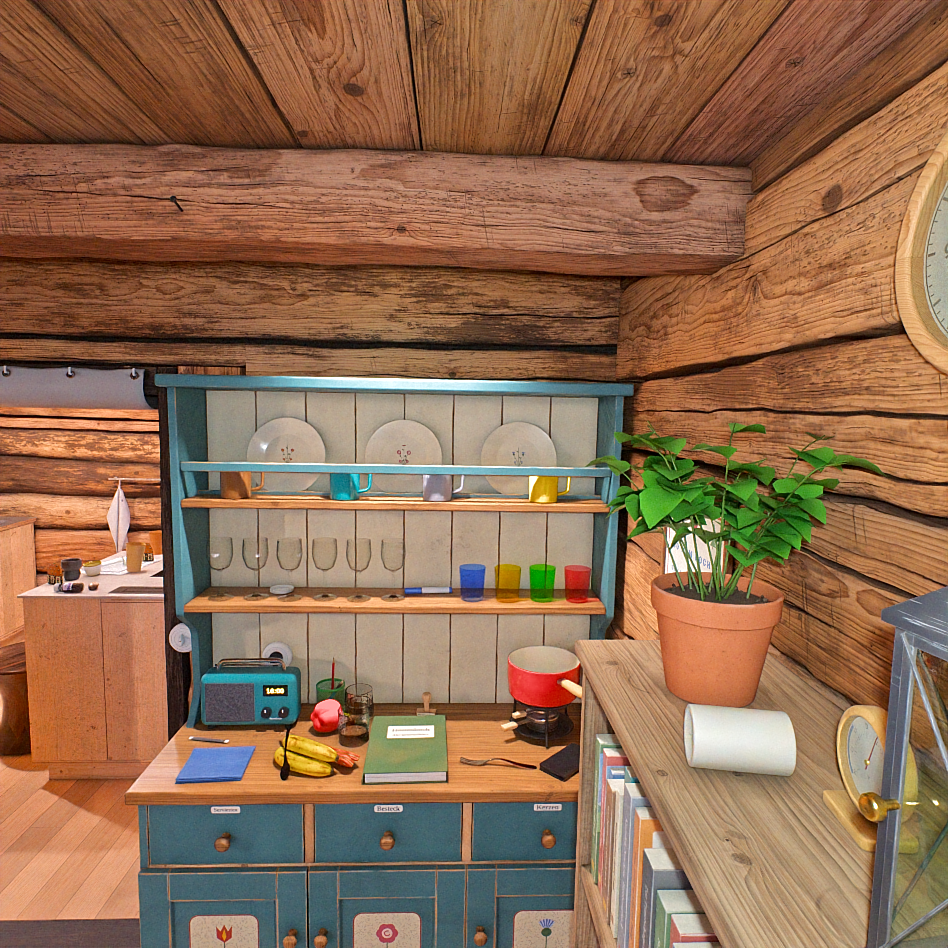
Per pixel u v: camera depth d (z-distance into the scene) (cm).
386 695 191.0
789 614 88.6
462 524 186.6
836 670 77.5
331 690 177.9
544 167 100.7
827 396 79.8
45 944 209.4
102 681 293.6
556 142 95.9
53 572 302.9
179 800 145.5
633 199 102.1
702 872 47.7
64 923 218.0
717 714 60.8
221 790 146.6
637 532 81.7
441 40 70.3
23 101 86.7
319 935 148.4
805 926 42.8
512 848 153.2
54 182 98.7
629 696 77.2
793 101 82.6
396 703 191.7
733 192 102.4
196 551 175.1
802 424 85.5
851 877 47.5
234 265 178.7
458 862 153.2
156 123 93.0
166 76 79.0
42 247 106.9
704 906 46.3
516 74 77.1
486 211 101.2
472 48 71.8
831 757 64.2
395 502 167.3
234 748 163.0
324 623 188.0
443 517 186.2
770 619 71.8
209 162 98.9
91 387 177.0
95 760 297.5
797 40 69.1
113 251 108.0
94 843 258.6
